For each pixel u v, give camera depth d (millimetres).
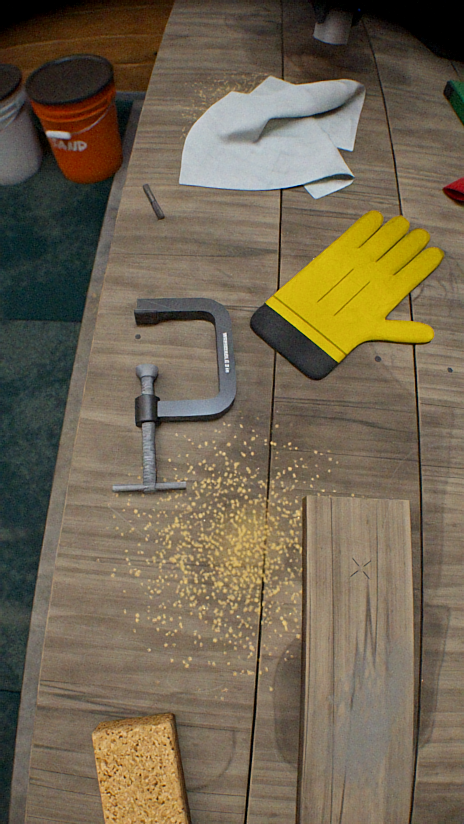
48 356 1417
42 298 1472
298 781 322
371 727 319
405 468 388
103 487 387
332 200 463
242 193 466
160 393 408
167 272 440
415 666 347
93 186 1595
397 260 435
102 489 386
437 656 348
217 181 468
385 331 414
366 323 417
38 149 1570
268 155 477
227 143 479
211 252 446
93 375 413
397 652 332
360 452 392
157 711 342
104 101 1313
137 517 380
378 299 423
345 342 411
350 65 531
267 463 391
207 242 449
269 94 466
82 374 1399
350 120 495
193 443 396
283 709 341
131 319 427
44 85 1270
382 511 360
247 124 458
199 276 439
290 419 401
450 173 476
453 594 361
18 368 1408
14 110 1337
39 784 327
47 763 332
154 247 448
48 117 1314
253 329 419
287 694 344
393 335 413
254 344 419
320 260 435
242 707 342
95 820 321
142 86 1665
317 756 315
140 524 378
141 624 358
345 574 348
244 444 395
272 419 403
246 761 332
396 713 321
